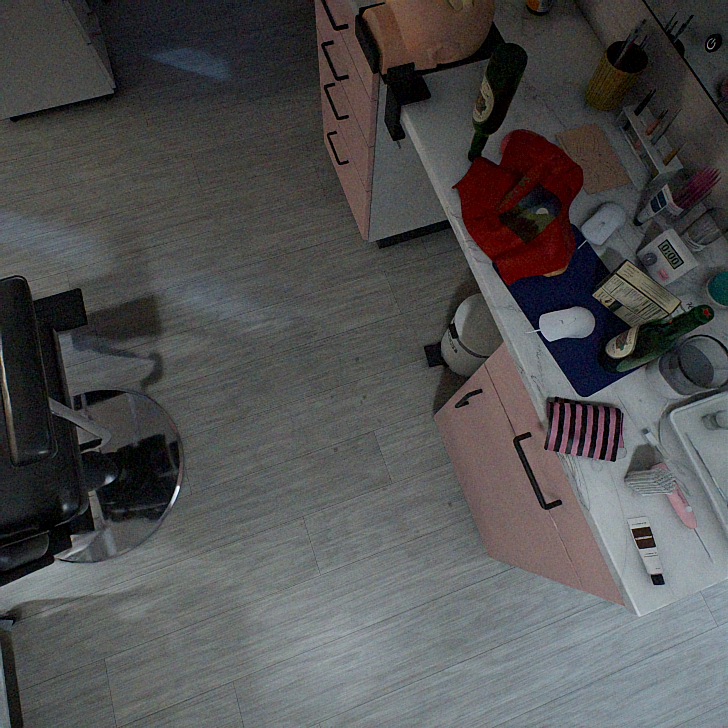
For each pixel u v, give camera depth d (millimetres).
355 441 1658
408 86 963
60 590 1492
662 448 777
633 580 717
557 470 818
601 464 766
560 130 959
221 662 1450
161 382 1696
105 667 1435
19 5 1614
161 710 1408
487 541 1423
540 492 846
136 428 1618
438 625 1499
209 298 1796
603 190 919
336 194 1949
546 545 977
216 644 1463
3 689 1332
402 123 1268
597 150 944
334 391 1708
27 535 840
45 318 1476
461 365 1647
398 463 1641
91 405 1640
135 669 1436
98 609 1480
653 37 914
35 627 1460
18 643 1446
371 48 812
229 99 2070
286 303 1801
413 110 961
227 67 2122
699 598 1549
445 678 1458
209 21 2197
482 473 1251
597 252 880
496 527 1284
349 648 1472
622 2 955
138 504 1548
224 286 1812
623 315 825
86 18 1854
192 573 1519
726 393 790
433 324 1796
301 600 1507
